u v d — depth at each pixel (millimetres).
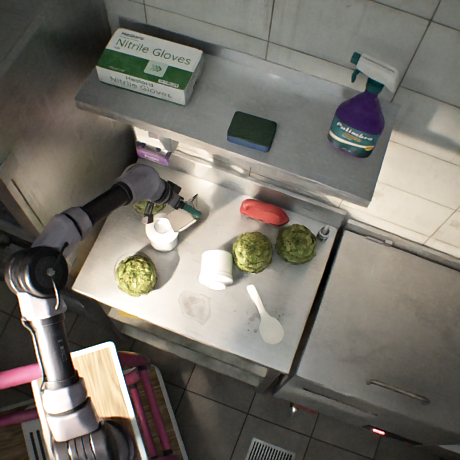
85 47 1238
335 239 1932
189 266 1724
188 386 2426
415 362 1612
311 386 1653
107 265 1714
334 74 1191
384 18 998
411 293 1698
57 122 1247
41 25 1027
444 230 1598
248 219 1795
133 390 2021
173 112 1211
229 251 1749
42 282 1108
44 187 1303
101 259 1721
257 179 1741
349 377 1589
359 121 1075
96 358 1478
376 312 1670
